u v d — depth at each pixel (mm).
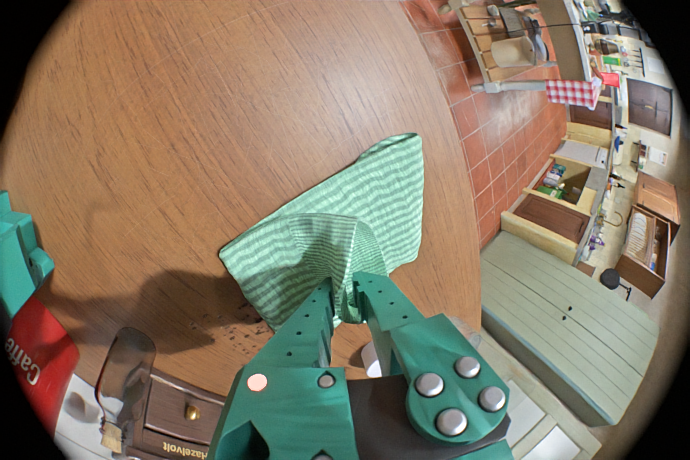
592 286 853
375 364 179
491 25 716
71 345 65
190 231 101
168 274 103
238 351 147
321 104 101
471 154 1319
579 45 269
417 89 115
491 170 1468
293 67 87
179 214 95
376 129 118
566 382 630
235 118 89
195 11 51
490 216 1691
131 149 70
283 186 113
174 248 100
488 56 834
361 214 128
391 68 104
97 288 80
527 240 1560
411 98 117
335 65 94
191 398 131
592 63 290
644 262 574
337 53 91
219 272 117
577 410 502
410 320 65
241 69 78
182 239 101
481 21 711
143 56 50
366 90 106
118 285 89
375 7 82
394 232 138
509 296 1302
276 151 104
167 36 51
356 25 85
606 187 1272
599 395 356
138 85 57
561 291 1031
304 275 120
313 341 62
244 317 136
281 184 112
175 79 66
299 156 109
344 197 120
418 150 116
